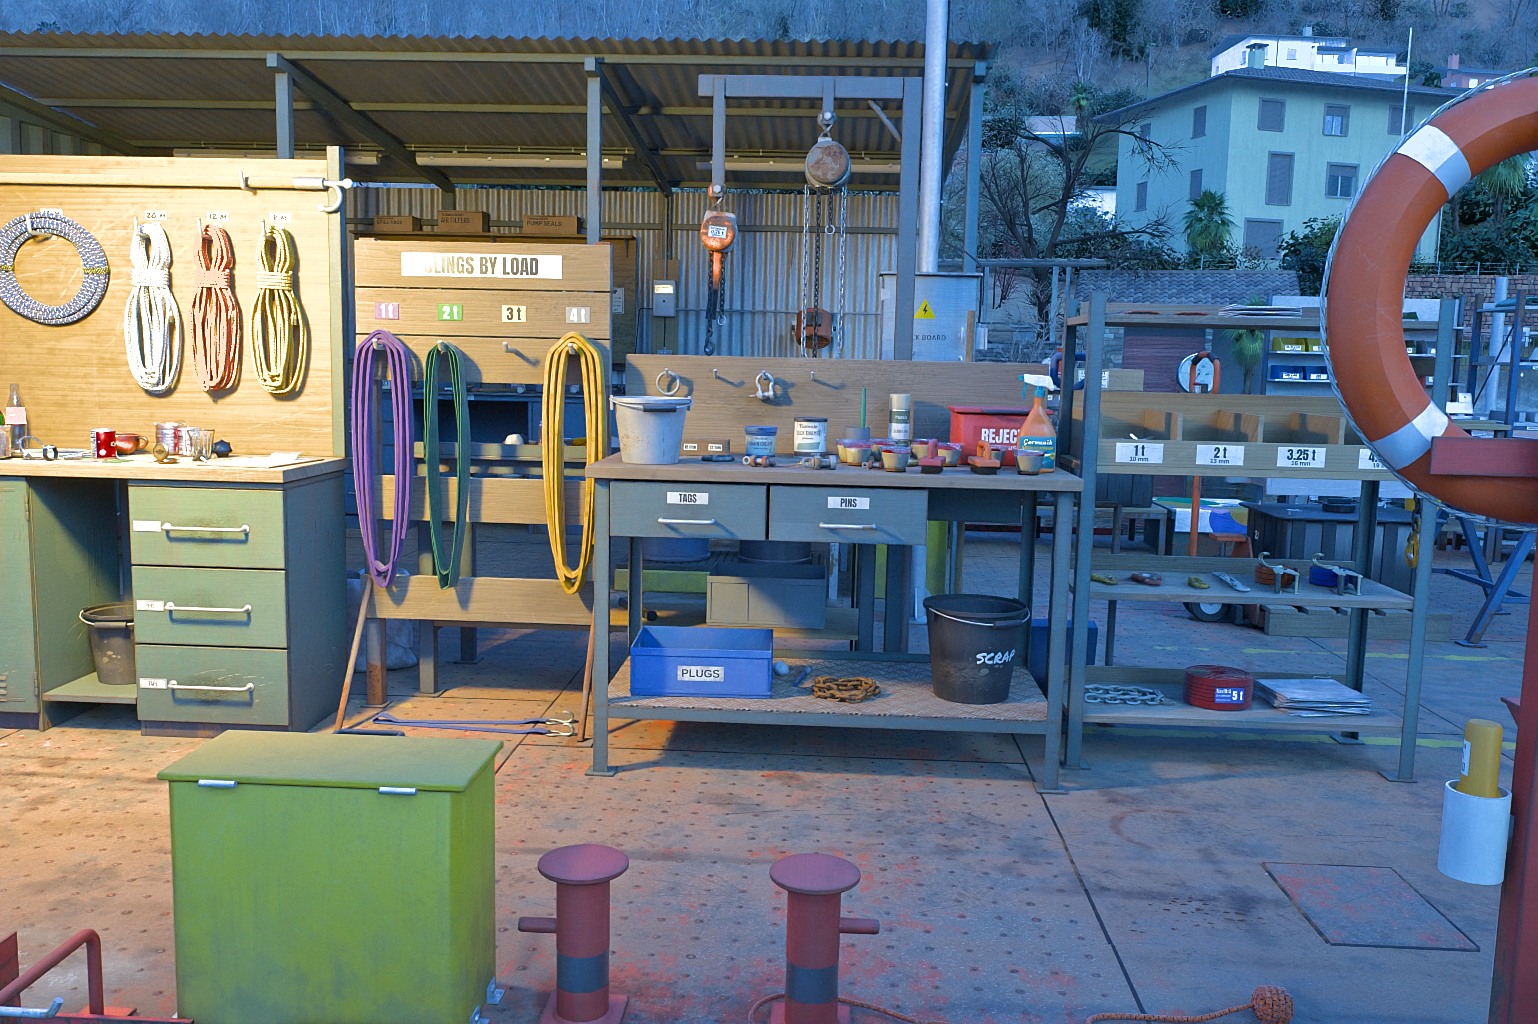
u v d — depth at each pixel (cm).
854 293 857.6
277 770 211.4
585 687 387.0
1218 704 372.1
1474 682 481.7
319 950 211.7
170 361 407.4
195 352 400.9
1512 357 778.3
